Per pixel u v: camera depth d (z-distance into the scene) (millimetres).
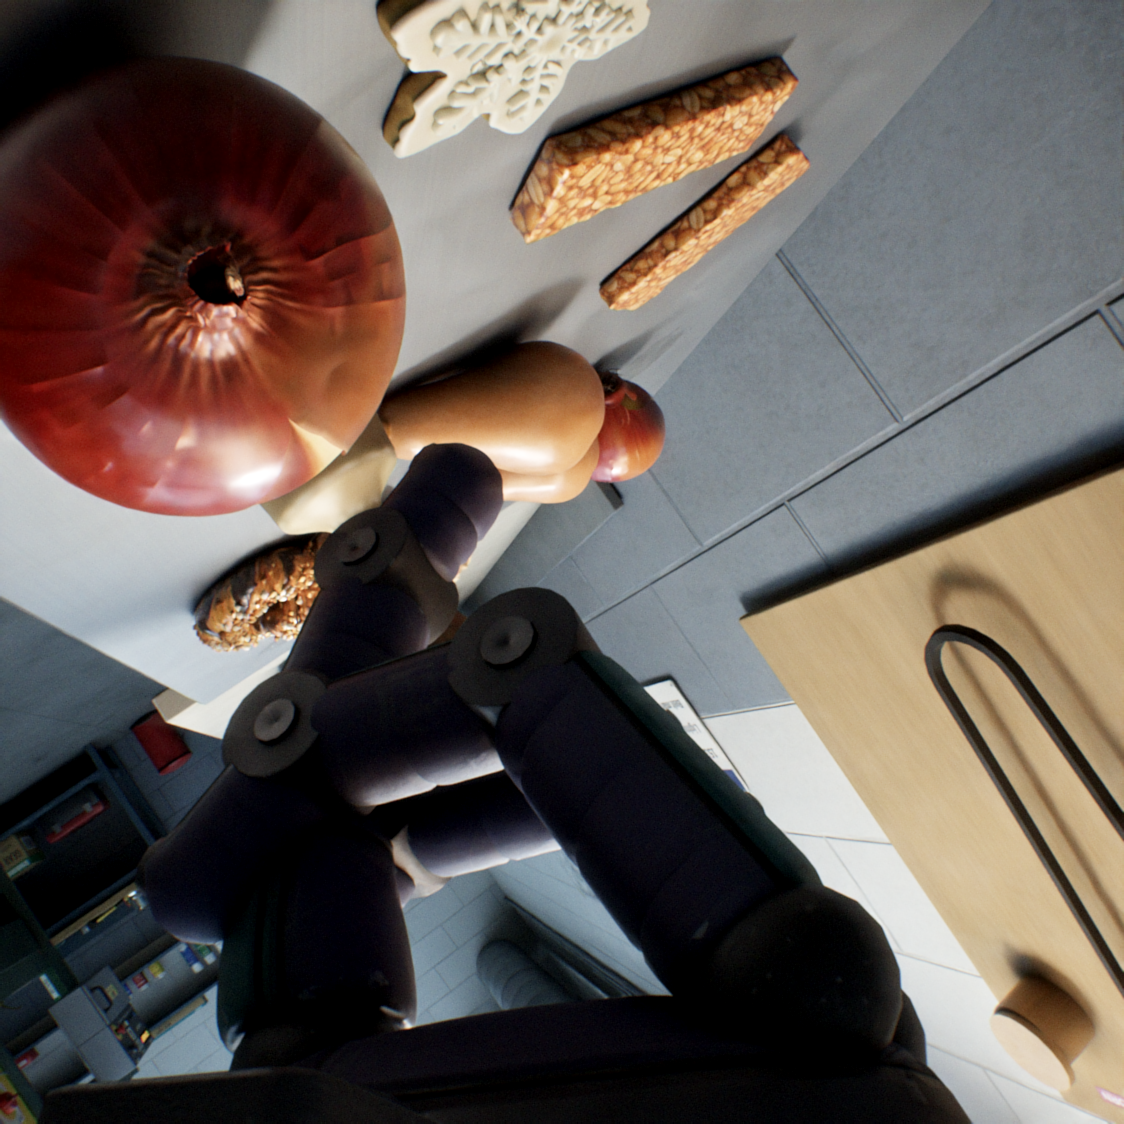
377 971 74
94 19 147
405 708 78
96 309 137
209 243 126
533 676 73
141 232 138
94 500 322
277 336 149
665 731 68
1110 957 765
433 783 82
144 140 137
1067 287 513
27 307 136
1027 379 574
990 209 526
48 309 136
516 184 313
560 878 3668
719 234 477
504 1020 59
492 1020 59
